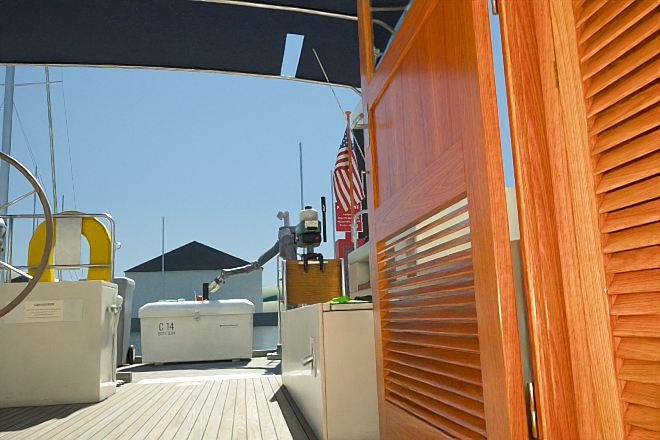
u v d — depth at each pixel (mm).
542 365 851
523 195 893
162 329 5731
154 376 4534
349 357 1866
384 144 1669
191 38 3484
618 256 752
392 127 1578
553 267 876
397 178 1536
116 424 2402
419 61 1332
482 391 1023
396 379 1571
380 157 1719
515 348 908
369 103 1808
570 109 833
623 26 721
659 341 681
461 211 1069
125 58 3768
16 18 3211
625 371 731
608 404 757
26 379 3092
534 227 890
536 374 881
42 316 3155
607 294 758
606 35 763
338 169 3977
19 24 3272
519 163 903
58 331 3156
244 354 5817
